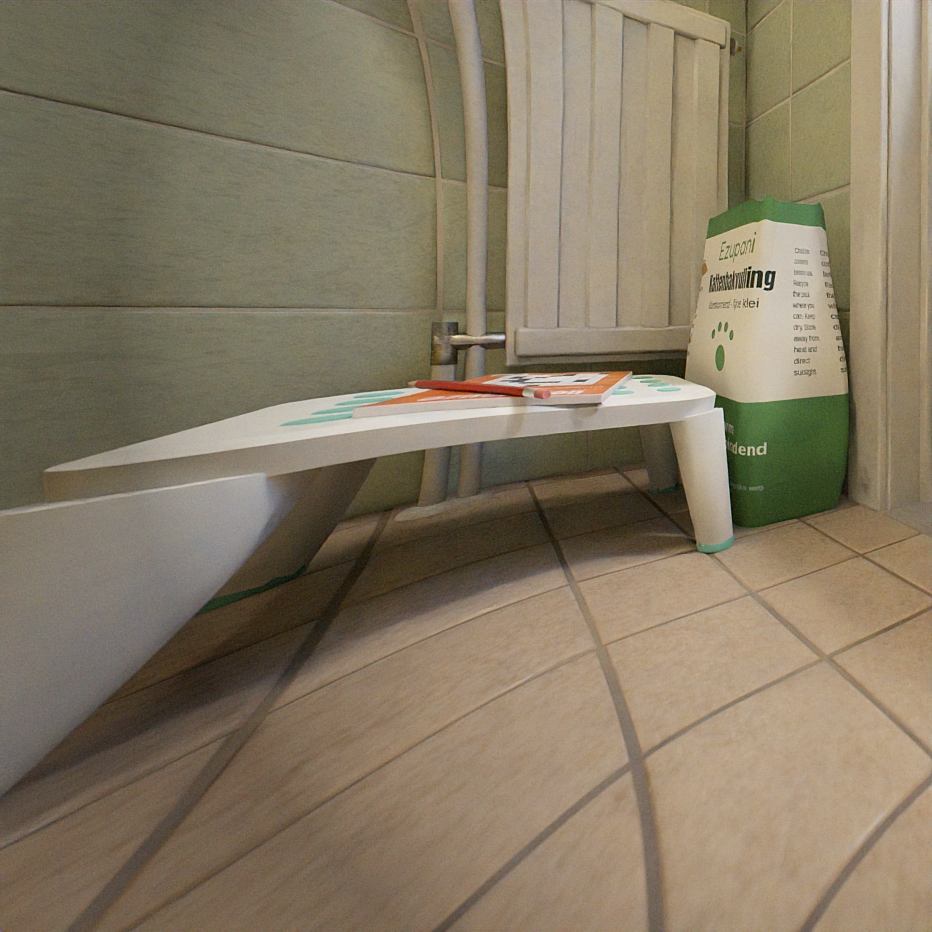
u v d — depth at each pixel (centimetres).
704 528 46.4
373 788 27.8
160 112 54.9
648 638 33.8
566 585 40.8
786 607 37.8
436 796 26.4
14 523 31.9
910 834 21.8
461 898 23.1
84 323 53.4
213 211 55.2
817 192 68.8
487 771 26.7
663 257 71.3
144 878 28.4
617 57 67.5
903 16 58.5
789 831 22.0
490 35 65.0
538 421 39.5
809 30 70.8
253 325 55.7
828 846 21.5
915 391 59.3
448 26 63.0
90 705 33.3
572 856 22.8
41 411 53.1
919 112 60.0
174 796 31.5
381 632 38.1
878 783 23.6
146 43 55.3
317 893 25.1
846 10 64.2
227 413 55.4
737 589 40.2
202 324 54.9
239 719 34.6
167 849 29.1
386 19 60.8
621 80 68.1
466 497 58.5
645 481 66.8
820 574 42.8
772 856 21.4
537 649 33.3
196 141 55.3
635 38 69.6
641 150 70.2
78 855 30.6
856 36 60.4
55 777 35.2
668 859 21.9
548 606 37.8
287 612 43.4
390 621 39.1
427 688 32.2
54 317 53.1
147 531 32.4
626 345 68.1
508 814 24.8
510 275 60.7
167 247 54.5
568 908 21.6
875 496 56.6
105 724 37.7
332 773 29.2
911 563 44.8
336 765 29.5
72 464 33.8
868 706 28.0
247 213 55.8
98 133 54.0
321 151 57.7
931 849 21.4
